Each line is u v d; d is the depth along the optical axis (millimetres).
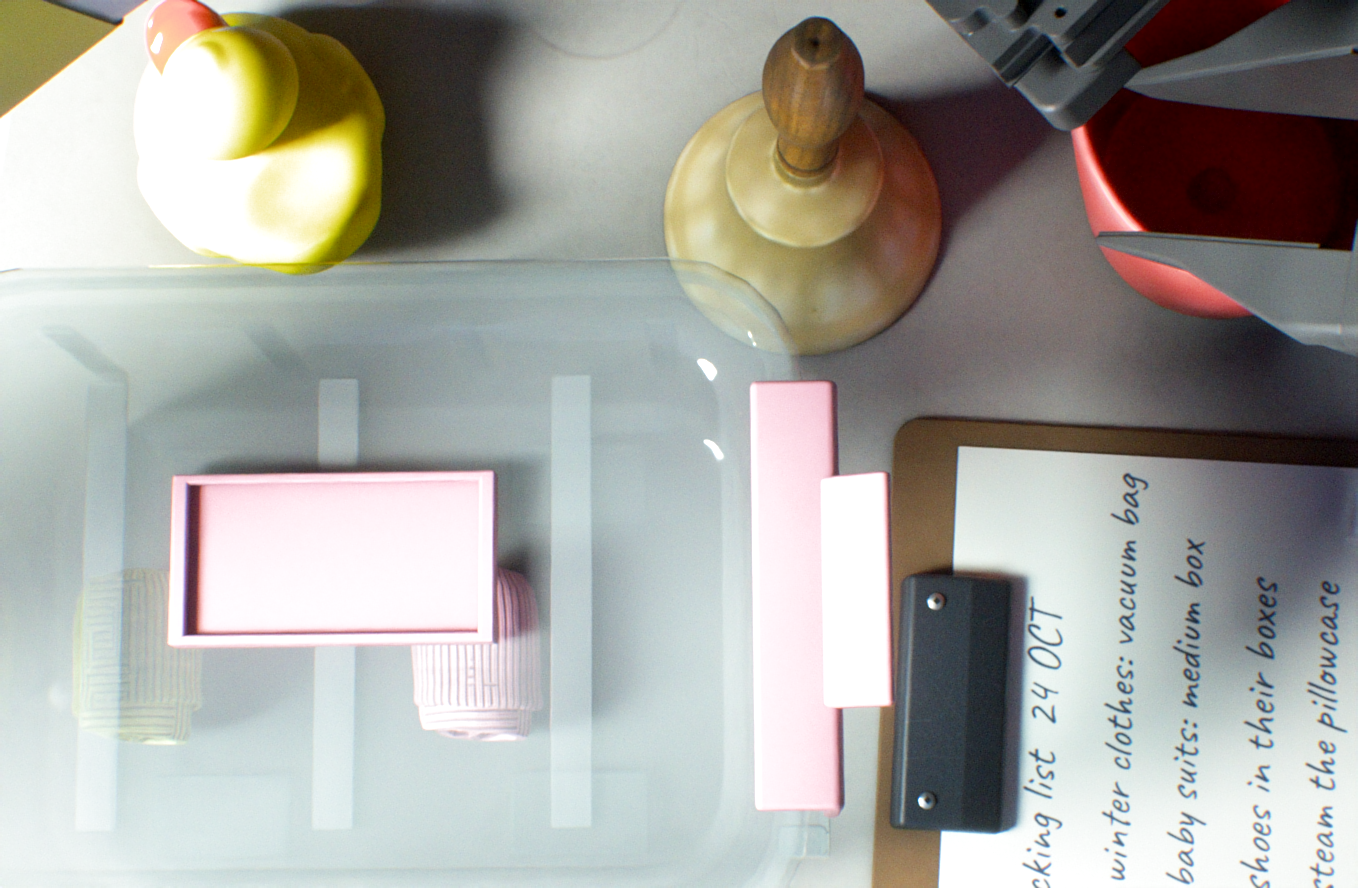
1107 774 727
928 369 753
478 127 770
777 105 627
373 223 732
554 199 766
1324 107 601
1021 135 764
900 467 745
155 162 737
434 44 775
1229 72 584
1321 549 735
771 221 705
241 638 622
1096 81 517
